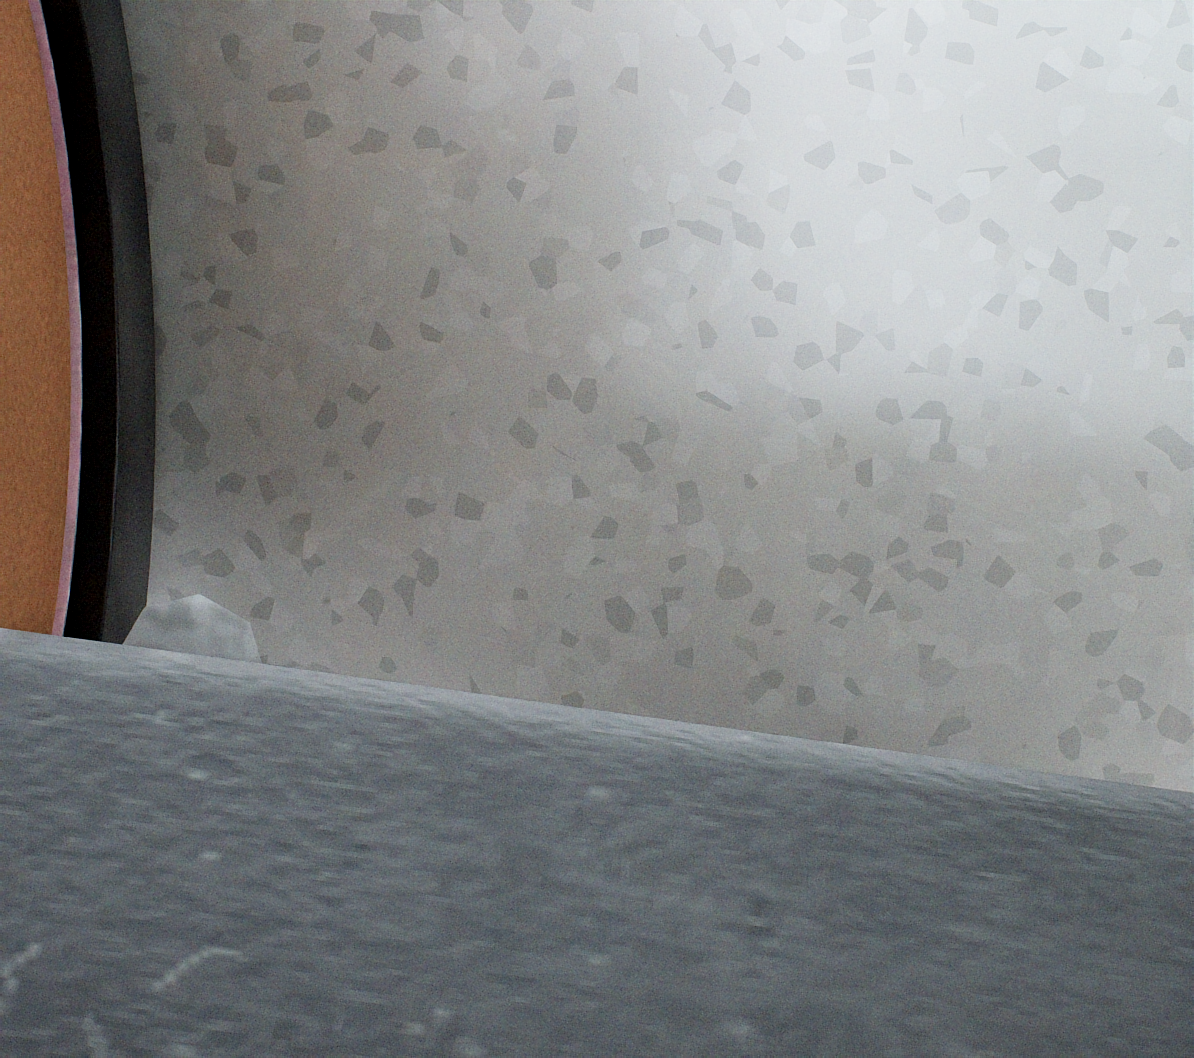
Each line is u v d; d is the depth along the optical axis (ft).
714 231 0.575
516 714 0.169
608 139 0.574
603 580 0.592
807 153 0.570
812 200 0.571
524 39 0.573
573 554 0.592
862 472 0.581
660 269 0.578
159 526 0.602
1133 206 0.564
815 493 0.583
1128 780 0.585
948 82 0.564
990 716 0.587
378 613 0.599
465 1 0.573
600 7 0.570
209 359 0.594
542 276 0.581
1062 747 0.586
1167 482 0.573
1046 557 0.579
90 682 0.165
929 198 0.568
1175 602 0.577
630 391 0.584
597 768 0.164
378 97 0.579
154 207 0.589
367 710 0.167
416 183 0.581
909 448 0.578
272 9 0.578
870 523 0.582
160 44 0.583
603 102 0.573
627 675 0.595
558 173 0.577
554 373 0.585
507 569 0.594
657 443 0.585
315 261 0.587
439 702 0.169
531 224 0.580
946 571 0.582
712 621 0.590
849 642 0.588
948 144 0.566
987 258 0.569
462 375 0.587
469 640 0.598
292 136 0.583
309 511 0.597
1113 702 0.583
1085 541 0.577
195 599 0.180
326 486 0.596
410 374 0.589
